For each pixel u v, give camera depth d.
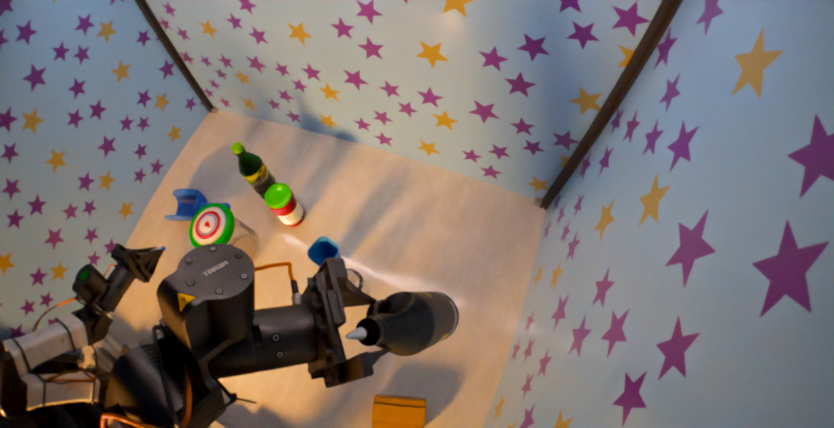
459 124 0.715
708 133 0.214
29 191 0.488
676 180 0.261
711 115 0.211
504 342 0.727
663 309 0.232
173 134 0.918
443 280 0.787
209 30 0.665
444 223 0.841
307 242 0.836
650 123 0.341
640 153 0.357
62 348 0.425
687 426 0.150
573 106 0.538
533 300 0.680
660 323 0.229
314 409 0.686
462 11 0.457
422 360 0.721
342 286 0.315
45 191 0.535
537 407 0.427
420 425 0.624
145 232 0.870
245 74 0.802
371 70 0.656
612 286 0.346
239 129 0.994
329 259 0.293
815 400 0.067
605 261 0.387
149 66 0.722
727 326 0.150
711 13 0.205
